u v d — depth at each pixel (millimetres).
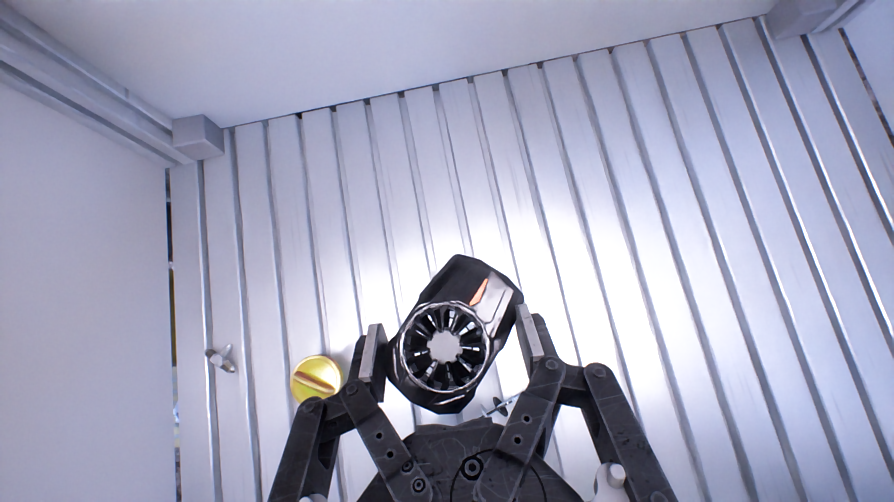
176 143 411
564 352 375
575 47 426
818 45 419
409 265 404
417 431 140
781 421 351
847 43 1281
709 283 378
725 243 385
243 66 365
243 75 377
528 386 147
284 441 378
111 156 376
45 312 290
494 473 115
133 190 395
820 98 407
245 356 399
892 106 389
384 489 124
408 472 119
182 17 305
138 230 391
